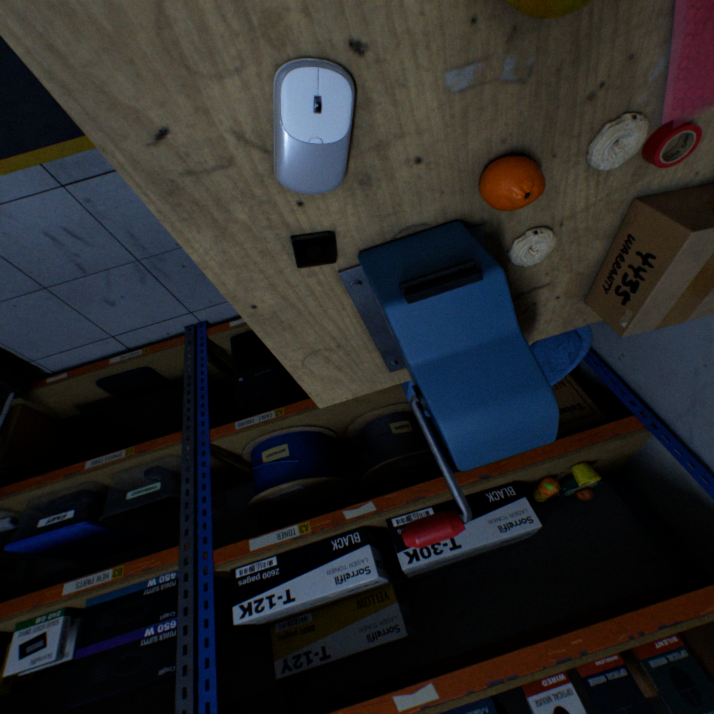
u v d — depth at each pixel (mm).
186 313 1533
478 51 314
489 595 1212
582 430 1106
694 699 708
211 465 1381
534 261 510
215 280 420
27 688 1275
